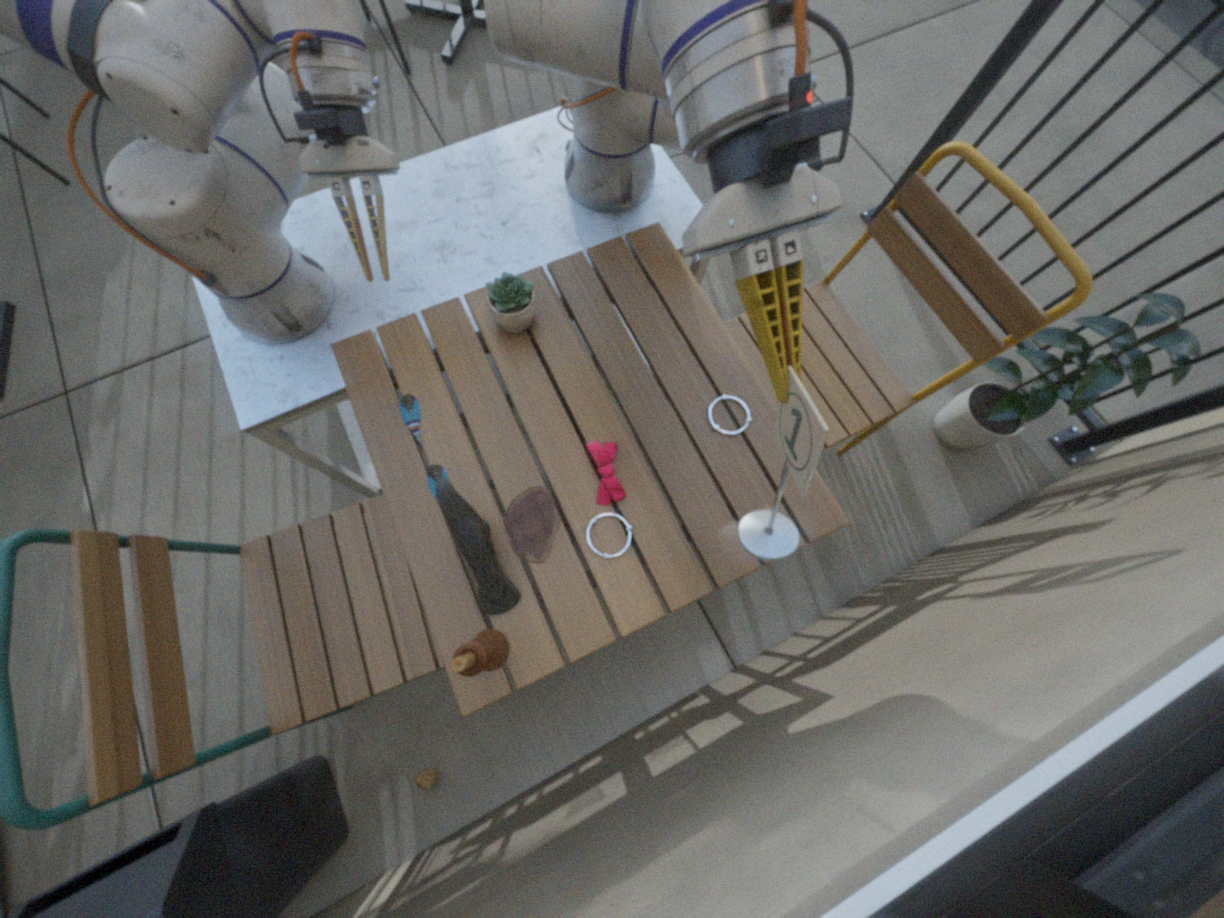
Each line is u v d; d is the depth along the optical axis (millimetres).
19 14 459
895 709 728
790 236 360
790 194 347
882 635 1041
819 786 642
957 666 756
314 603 978
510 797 1274
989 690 653
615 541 750
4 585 621
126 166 643
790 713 902
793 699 957
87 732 633
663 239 924
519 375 833
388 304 916
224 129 687
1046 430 1614
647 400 822
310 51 524
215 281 733
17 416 1570
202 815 856
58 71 2032
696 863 618
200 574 1431
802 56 272
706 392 829
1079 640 658
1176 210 1907
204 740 1302
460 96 2028
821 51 2145
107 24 473
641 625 713
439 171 1015
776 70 299
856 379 1149
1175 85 2117
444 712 1331
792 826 592
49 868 1211
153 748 699
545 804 1103
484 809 1265
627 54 415
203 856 823
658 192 1007
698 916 528
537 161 1027
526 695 1347
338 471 1130
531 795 1215
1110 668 572
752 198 342
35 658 1355
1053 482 1549
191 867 795
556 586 728
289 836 1034
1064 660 632
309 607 975
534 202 994
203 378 1621
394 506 761
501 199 995
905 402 1133
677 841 688
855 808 565
